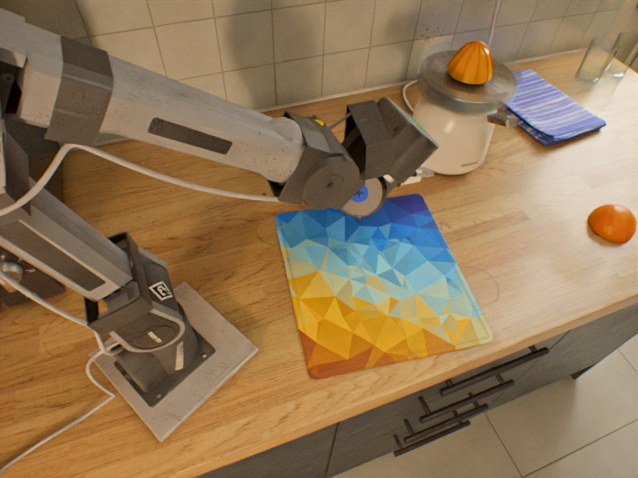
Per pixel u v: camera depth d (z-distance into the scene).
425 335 0.584
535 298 0.626
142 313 0.394
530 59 1.048
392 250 0.672
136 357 0.470
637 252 0.685
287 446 0.718
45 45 0.240
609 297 0.630
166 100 0.280
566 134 0.838
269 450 0.696
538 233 0.704
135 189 0.742
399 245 0.679
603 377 1.495
